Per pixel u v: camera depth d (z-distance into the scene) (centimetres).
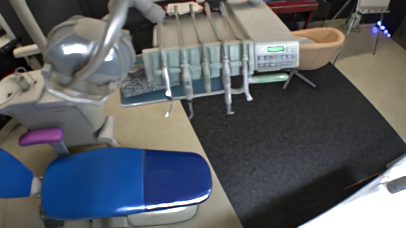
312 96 236.0
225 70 70.8
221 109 221.4
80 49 42.1
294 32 233.7
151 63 67.8
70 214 108.1
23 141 115.0
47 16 137.4
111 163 122.4
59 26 41.7
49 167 130.5
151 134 201.6
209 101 227.1
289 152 193.8
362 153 192.8
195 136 201.9
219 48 69.6
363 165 184.9
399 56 301.9
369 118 219.5
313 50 181.7
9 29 127.7
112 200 109.0
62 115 117.8
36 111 110.1
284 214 159.5
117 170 119.9
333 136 204.7
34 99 100.6
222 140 200.1
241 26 79.6
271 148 196.1
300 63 200.1
